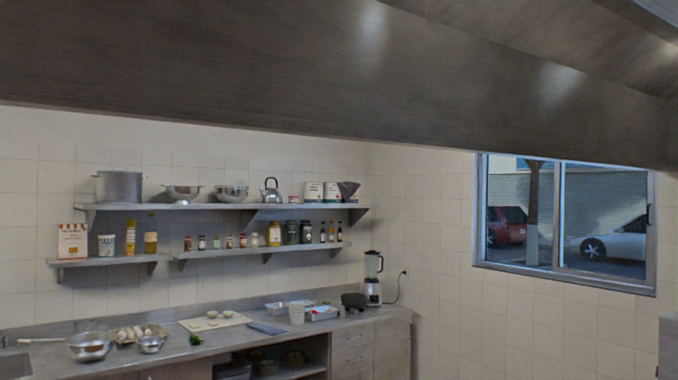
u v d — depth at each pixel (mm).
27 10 782
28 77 783
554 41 1660
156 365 2569
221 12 984
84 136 2974
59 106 778
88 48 836
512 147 1550
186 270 3372
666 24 1725
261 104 1042
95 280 3020
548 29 1589
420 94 1345
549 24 1567
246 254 3652
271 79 1057
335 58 1163
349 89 1190
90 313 3004
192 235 3395
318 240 4057
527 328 3114
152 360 2557
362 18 1213
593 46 1770
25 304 2796
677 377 1699
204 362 2763
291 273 3898
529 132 1681
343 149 4210
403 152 4078
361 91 1214
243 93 1016
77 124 2950
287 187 3867
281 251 3609
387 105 1269
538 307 3055
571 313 2881
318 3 1131
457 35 1439
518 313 3169
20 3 776
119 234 3102
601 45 1782
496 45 1559
